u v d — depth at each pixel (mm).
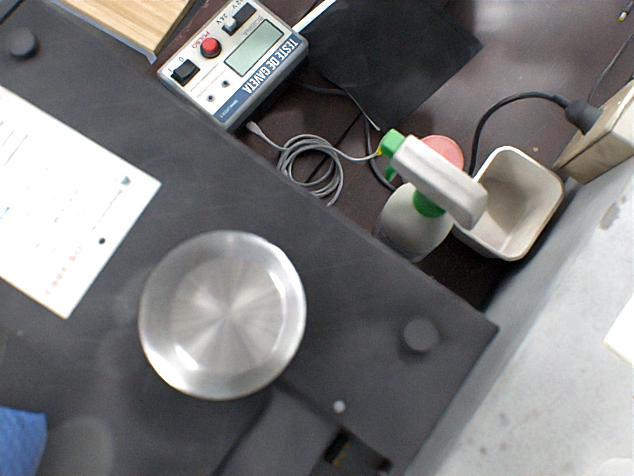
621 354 455
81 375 349
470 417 449
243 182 377
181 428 342
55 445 340
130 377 348
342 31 725
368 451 397
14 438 323
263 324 353
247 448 344
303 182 681
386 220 527
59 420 343
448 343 353
